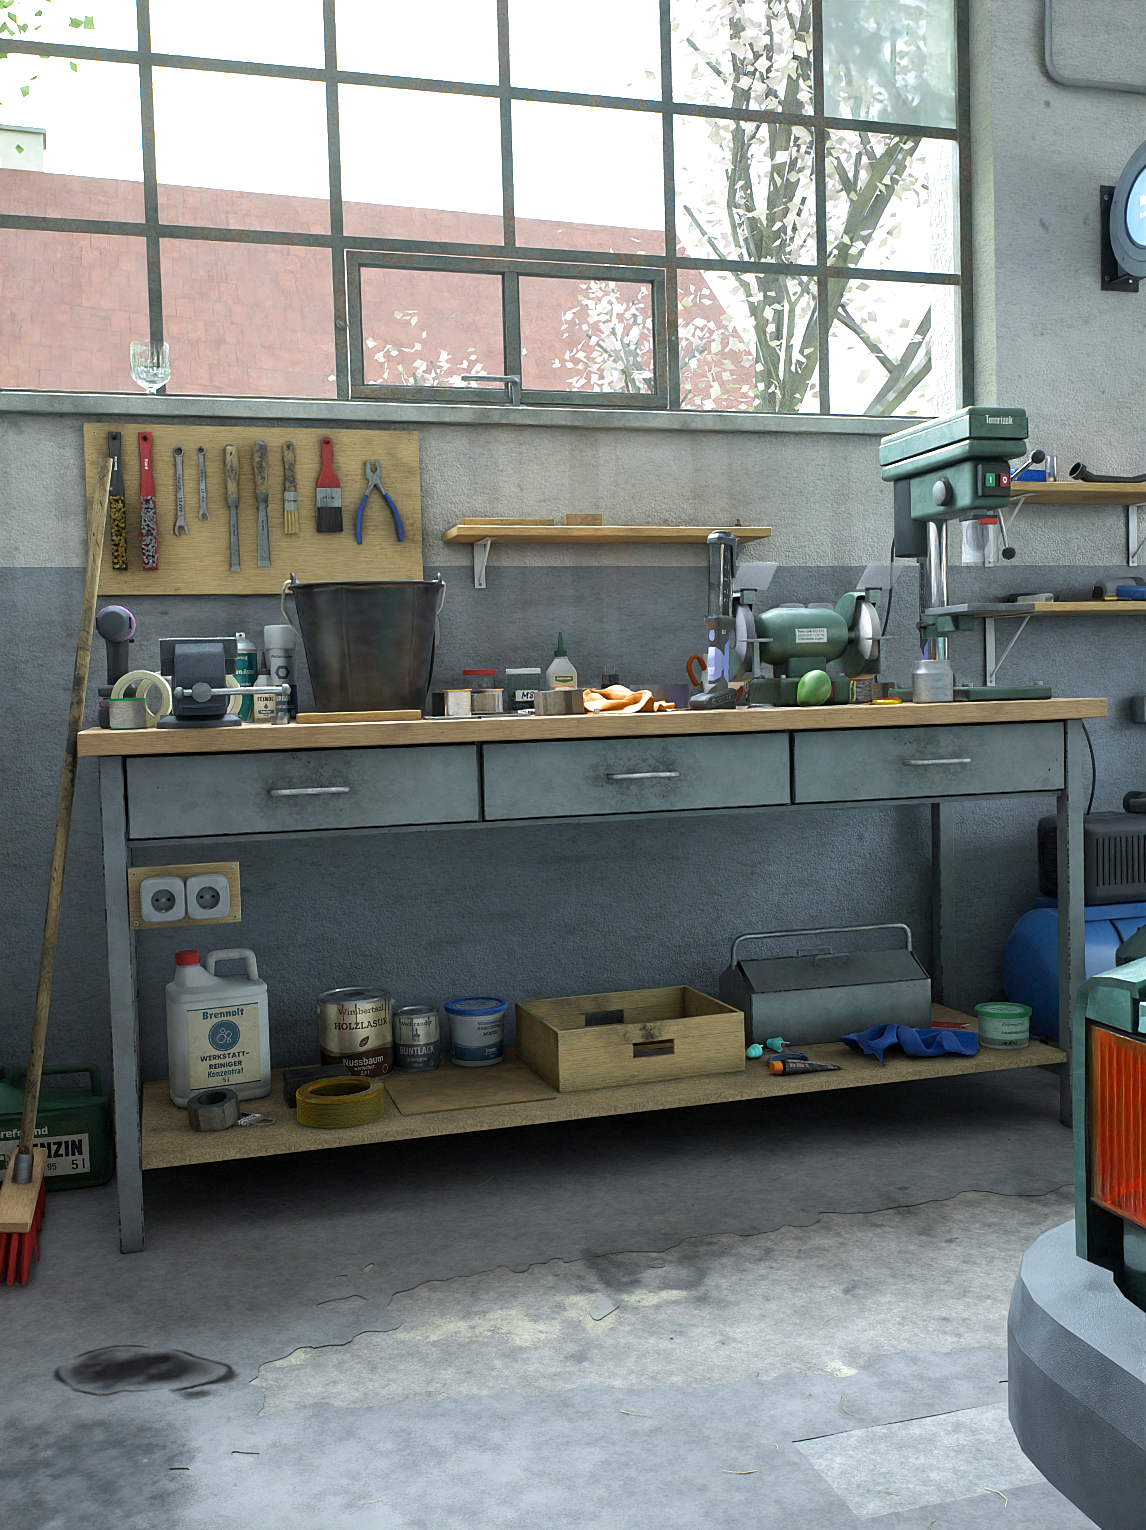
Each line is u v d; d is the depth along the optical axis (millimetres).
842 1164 2782
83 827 2926
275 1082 2905
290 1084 2715
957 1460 1712
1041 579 3544
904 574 3436
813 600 3372
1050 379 3531
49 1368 2018
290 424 3012
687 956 3317
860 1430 1787
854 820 3424
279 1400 1911
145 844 2433
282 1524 1619
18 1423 1865
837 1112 3122
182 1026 2725
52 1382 1976
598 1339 2062
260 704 2768
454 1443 1784
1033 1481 1662
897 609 3435
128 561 2912
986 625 3499
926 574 3292
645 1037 2822
